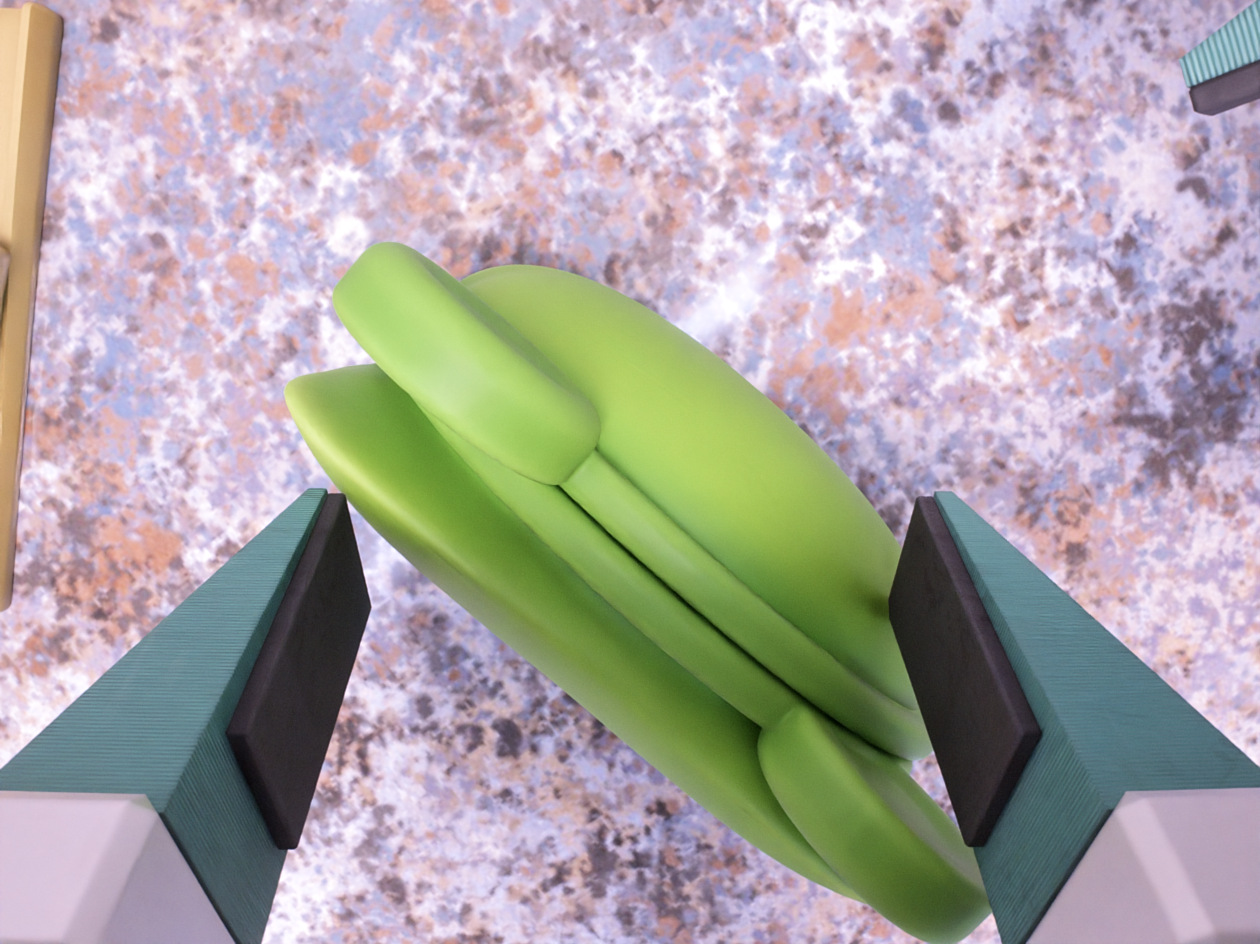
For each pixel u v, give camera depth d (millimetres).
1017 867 73
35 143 153
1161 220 160
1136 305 163
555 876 178
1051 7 155
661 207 159
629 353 100
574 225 160
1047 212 160
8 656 171
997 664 75
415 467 94
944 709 85
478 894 179
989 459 167
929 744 109
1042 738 69
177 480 166
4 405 159
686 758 93
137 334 162
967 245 161
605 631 93
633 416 95
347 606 94
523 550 94
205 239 159
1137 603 171
